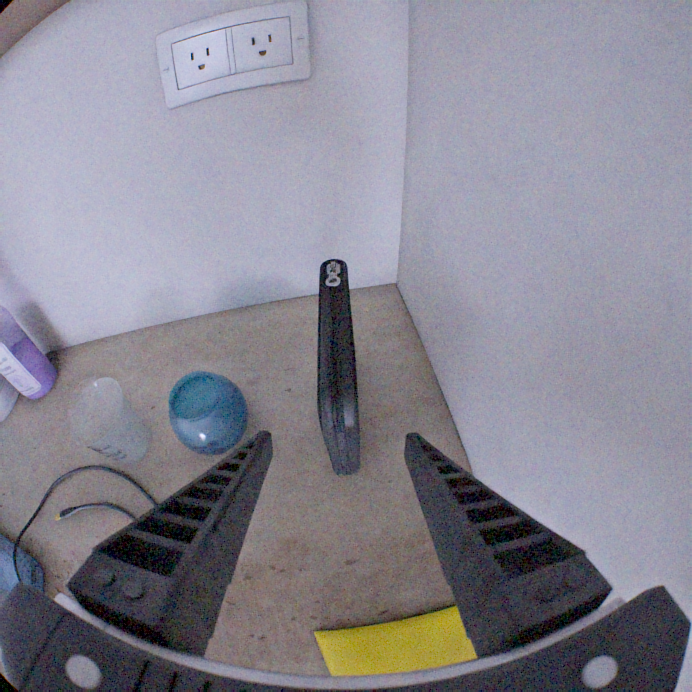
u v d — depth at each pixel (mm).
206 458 231
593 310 92
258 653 130
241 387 277
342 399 142
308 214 280
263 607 156
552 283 113
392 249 331
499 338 166
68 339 309
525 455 149
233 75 159
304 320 331
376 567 178
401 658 124
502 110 108
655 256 59
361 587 168
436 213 217
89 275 256
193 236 267
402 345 306
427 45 141
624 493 75
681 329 53
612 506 81
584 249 90
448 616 143
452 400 252
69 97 114
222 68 152
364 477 223
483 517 68
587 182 78
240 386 278
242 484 80
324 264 211
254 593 162
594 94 56
